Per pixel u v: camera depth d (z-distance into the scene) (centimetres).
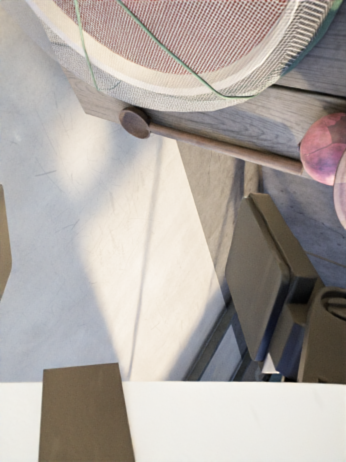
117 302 125.9
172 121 63.6
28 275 90.7
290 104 48.5
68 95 82.3
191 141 61.6
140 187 114.3
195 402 5.7
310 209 189.2
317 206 184.8
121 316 130.9
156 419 5.4
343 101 44.4
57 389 5.6
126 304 130.9
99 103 70.8
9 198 79.3
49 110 79.8
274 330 10.1
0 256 11.5
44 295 97.4
